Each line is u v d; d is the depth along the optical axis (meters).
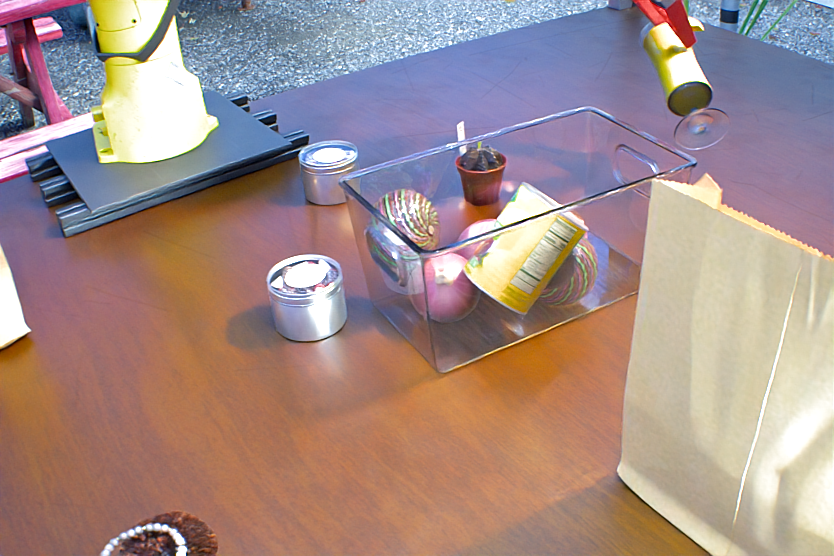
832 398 0.485
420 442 0.750
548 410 0.775
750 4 4.310
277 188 1.170
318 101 1.430
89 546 0.661
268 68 3.758
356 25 4.224
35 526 0.679
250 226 1.086
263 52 3.962
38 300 0.971
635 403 0.640
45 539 0.667
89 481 0.724
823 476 0.507
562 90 1.414
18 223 1.138
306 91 1.473
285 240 1.052
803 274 0.477
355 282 0.966
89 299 0.967
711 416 0.573
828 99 1.354
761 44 1.593
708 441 0.583
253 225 1.088
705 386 0.570
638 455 0.663
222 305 0.942
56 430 0.781
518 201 0.815
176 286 0.980
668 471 0.636
